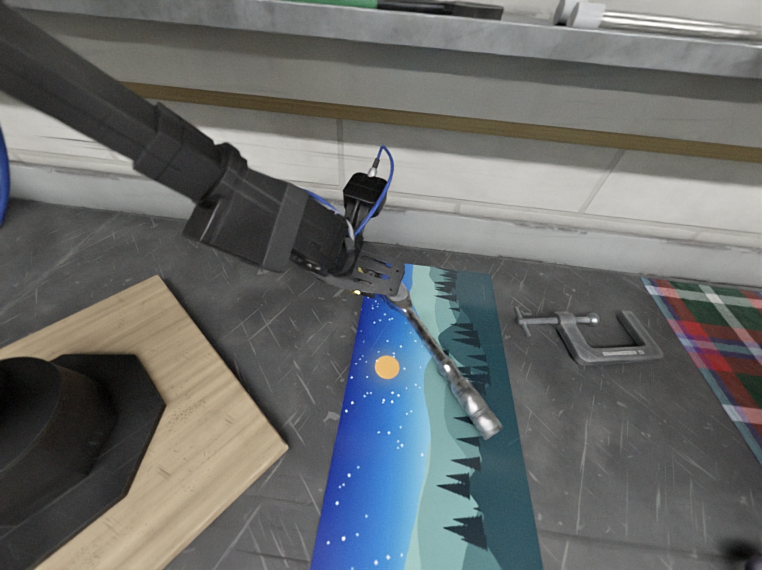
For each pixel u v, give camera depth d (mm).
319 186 512
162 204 563
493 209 506
